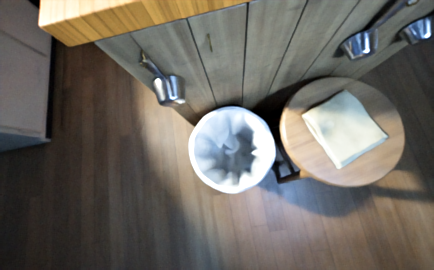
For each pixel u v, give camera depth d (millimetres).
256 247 819
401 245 753
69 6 231
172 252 858
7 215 1008
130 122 1040
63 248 928
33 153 1075
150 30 267
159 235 883
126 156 996
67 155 1044
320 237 796
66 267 905
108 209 943
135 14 237
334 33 355
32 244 953
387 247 758
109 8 224
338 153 455
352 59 381
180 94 398
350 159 449
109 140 1031
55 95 1149
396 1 297
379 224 779
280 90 605
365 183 437
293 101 504
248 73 450
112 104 1082
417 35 355
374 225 781
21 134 882
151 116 1031
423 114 854
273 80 520
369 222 785
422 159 813
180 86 399
